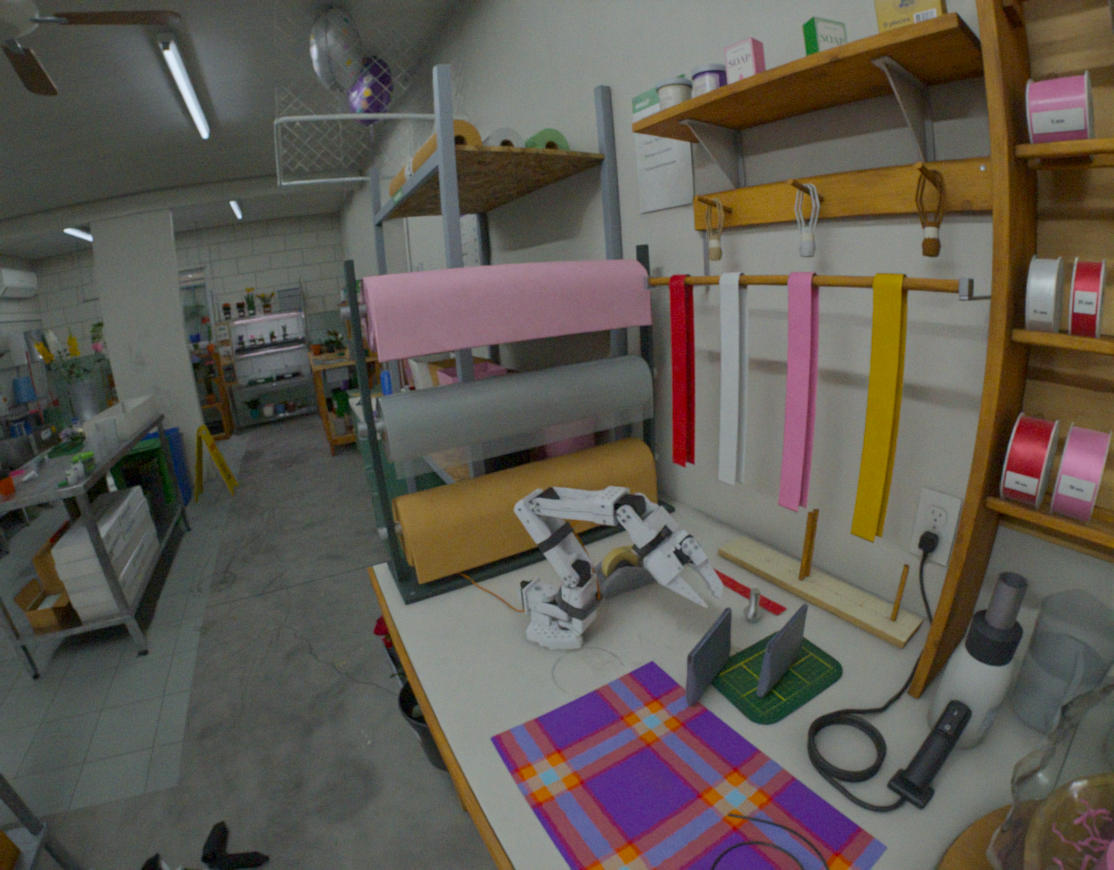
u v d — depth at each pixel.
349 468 4.232
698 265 0.992
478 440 0.907
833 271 0.725
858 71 0.495
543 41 1.283
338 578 2.509
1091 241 0.375
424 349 0.795
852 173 0.632
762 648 0.666
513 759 0.526
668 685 0.626
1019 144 0.359
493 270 0.855
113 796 1.080
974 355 0.550
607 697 0.617
